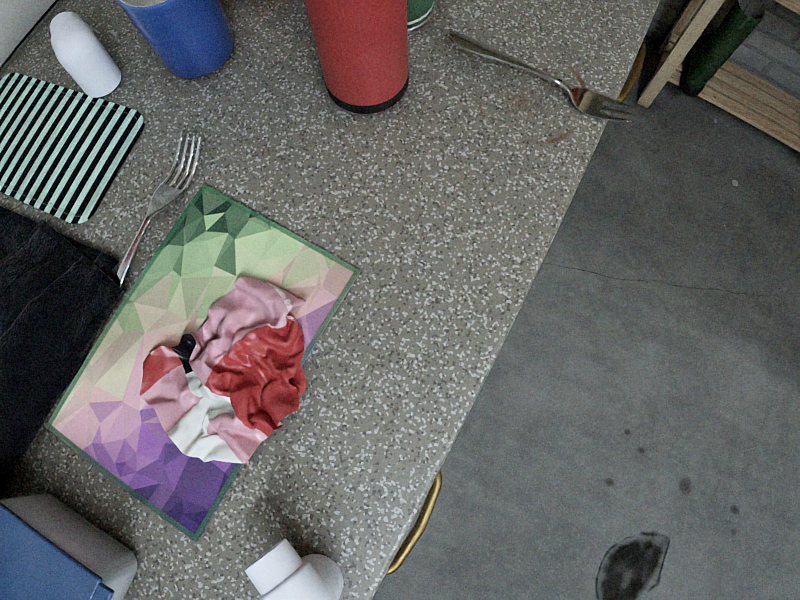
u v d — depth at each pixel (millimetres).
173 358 370
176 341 377
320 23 325
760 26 1266
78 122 426
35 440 361
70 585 274
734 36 1085
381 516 349
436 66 437
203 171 414
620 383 1266
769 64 1361
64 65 388
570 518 1189
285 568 287
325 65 376
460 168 412
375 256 394
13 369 339
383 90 395
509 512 1194
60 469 355
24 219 397
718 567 1151
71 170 414
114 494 352
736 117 1457
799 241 1357
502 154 415
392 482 354
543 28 447
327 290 386
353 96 397
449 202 405
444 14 451
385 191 407
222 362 364
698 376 1268
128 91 435
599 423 1243
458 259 393
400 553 451
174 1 346
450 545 1177
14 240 392
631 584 1146
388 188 408
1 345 339
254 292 368
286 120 424
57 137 423
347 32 324
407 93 430
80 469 356
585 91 426
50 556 278
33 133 425
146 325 380
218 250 394
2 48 436
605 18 451
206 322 369
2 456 333
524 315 1310
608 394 1260
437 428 363
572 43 443
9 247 391
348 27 319
